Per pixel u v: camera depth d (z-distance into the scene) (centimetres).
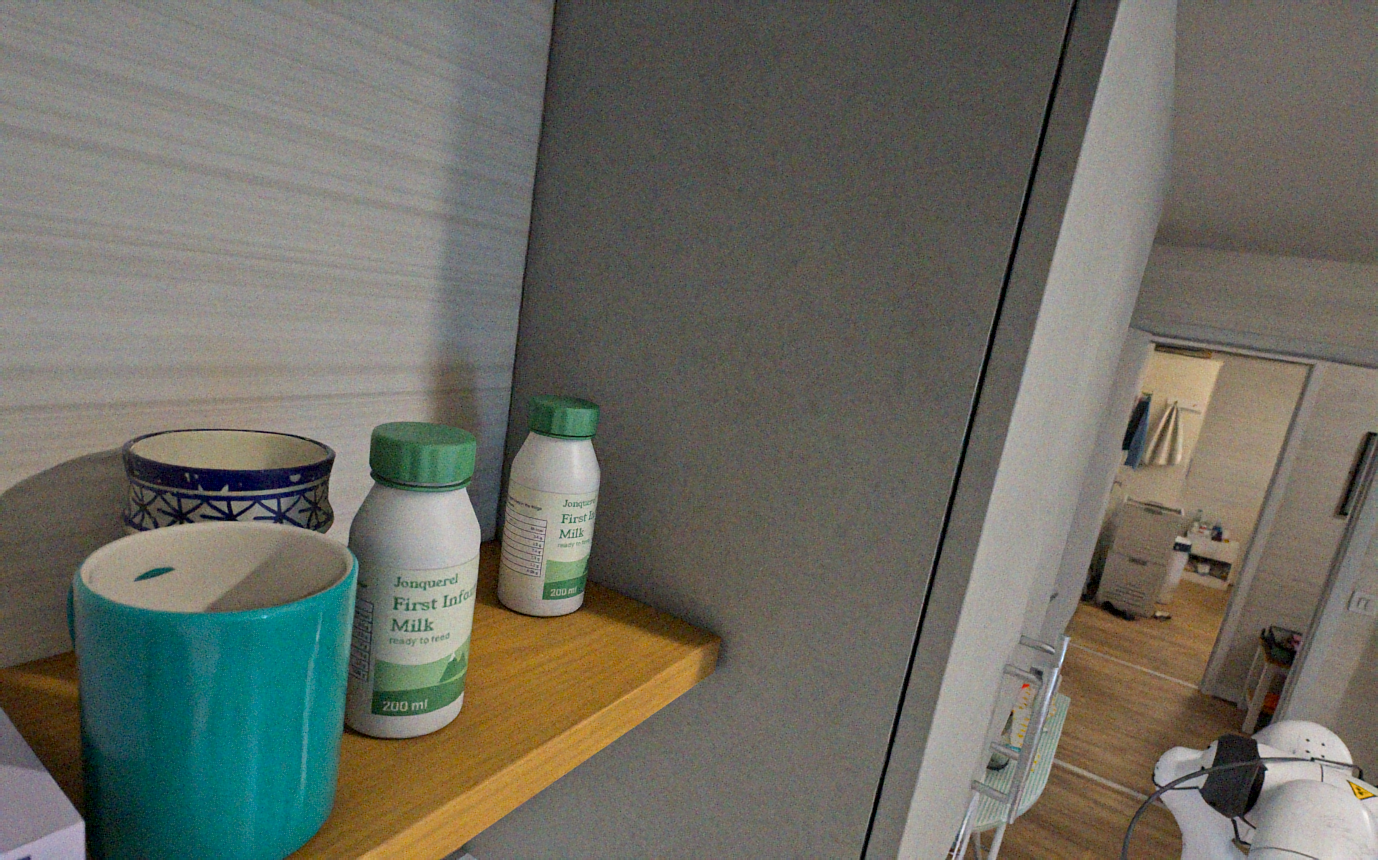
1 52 28.5
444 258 47.6
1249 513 709.9
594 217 49.7
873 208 39.9
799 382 43.2
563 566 45.4
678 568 48.9
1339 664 302.8
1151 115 56.8
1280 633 439.1
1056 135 35.2
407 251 45.2
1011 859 293.8
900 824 42.8
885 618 41.9
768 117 42.5
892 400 40.4
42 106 29.8
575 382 51.9
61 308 32.0
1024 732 212.6
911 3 37.9
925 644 41.0
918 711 41.5
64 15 29.7
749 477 45.5
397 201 43.8
